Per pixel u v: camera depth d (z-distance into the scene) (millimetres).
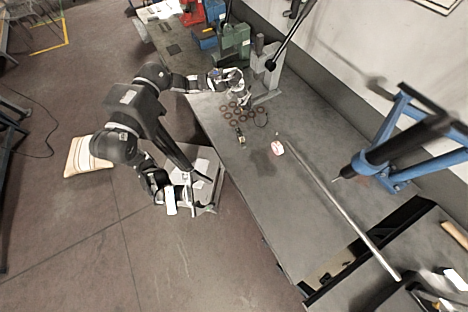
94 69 2491
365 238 614
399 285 568
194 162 1211
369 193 734
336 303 577
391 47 613
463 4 443
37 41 2874
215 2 1078
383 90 699
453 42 486
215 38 1204
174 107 2107
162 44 1274
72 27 3031
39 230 1522
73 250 1440
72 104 2195
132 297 1284
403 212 877
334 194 738
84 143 1747
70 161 1679
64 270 1378
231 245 1413
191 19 1378
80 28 3006
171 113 2067
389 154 359
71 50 2722
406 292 552
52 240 1481
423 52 548
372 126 812
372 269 615
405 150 331
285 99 989
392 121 472
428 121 285
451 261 617
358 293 586
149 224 1510
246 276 1315
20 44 2853
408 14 538
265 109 961
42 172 1777
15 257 1433
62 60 2615
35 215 1583
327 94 957
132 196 1628
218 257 1378
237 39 972
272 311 1218
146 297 1280
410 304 539
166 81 651
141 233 1480
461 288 561
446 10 469
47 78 2440
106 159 501
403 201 715
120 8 3274
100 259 1403
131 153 537
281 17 993
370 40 659
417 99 286
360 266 620
